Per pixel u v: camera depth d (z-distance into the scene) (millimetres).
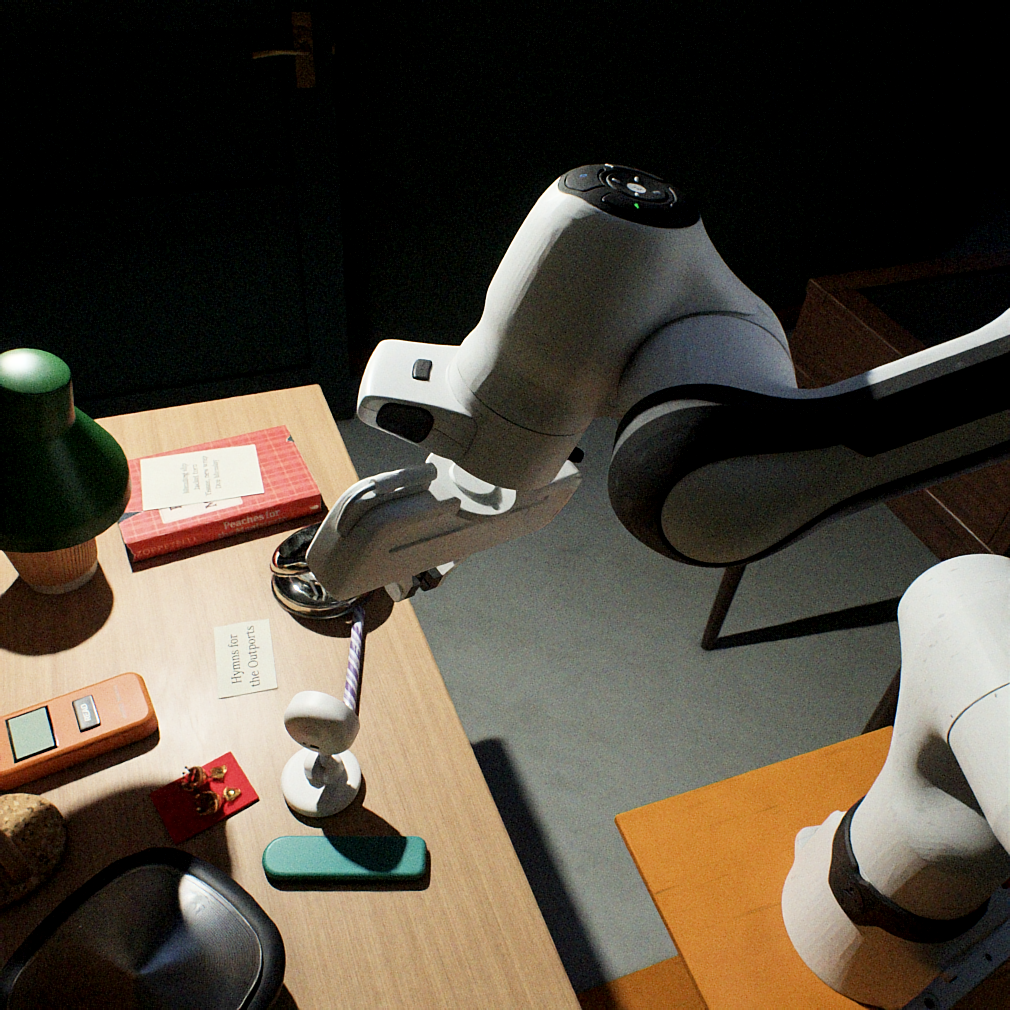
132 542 967
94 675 878
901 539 2452
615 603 2202
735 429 401
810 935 794
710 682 2052
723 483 406
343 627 945
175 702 864
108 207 1988
